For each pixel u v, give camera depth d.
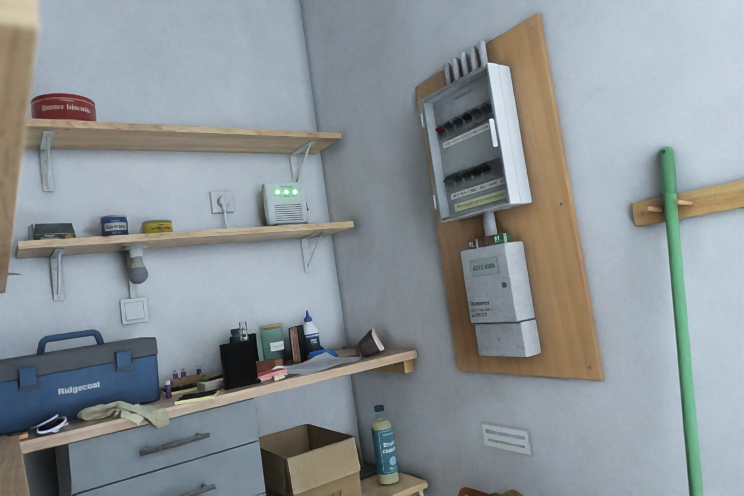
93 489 1.292
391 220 1.920
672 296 1.066
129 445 1.346
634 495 1.242
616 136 1.217
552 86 1.337
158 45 1.981
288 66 2.269
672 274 1.069
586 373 1.303
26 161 1.699
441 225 1.685
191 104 2.017
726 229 1.048
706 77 1.058
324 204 2.267
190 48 2.046
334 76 2.159
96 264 1.765
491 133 1.359
